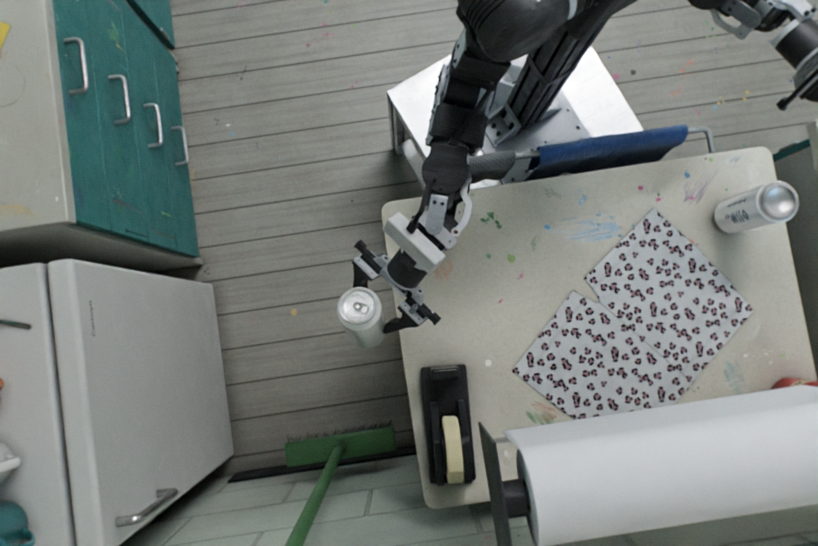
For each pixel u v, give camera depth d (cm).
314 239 193.3
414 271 98.1
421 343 119.3
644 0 199.3
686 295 119.6
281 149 195.6
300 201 194.3
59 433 106.7
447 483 117.2
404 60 197.9
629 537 97.1
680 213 121.2
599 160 128.5
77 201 116.2
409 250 89.9
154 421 132.6
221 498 161.5
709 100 196.7
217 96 197.0
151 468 127.7
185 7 199.3
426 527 115.8
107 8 143.5
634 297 119.5
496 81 89.2
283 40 198.4
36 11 110.1
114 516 110.1
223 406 181.0
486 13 74.6
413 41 198.3
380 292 192.0
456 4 199.3
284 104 196.8
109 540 107.2
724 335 118.9
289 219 193.9
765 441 77.8
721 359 119.0
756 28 94.6
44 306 108.2
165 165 166.3
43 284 108.7
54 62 110.6
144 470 124.4
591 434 87.1
